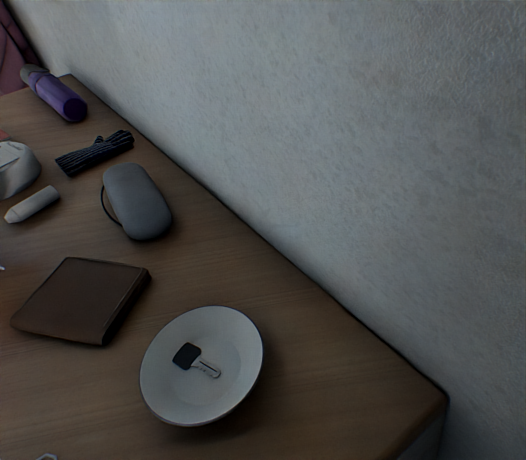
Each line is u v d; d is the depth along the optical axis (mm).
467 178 227
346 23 243
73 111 798
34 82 866
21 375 421
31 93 947
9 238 582
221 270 479
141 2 468
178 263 498
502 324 260
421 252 285
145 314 450
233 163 476
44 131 805
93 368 412
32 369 424
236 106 402
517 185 207
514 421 298
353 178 306
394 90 238
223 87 405
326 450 328
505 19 177
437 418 358
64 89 810
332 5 246
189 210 569
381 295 354
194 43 411
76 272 487
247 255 490
